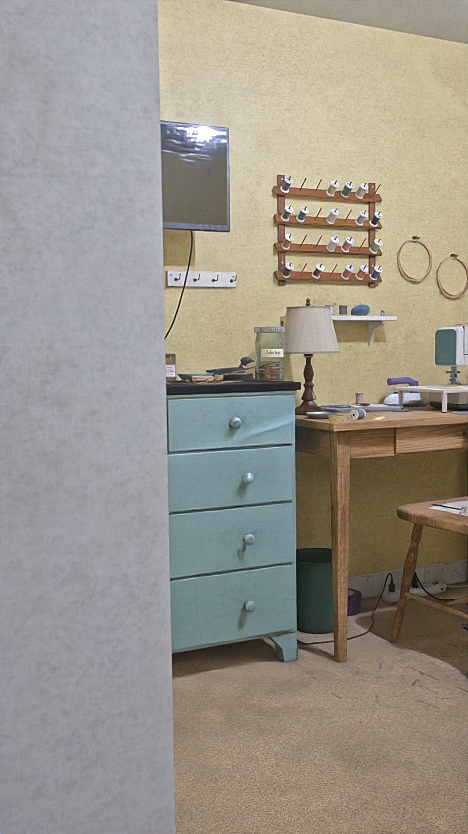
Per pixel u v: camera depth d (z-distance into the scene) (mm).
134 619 977
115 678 972
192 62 2737
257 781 1833
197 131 2579
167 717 1004
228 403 2378
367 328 3100
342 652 2524
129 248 943
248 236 2867
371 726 2092
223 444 2380
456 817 1682
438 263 3217
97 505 948
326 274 2989
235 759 1933
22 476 910
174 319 2688
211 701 2255
